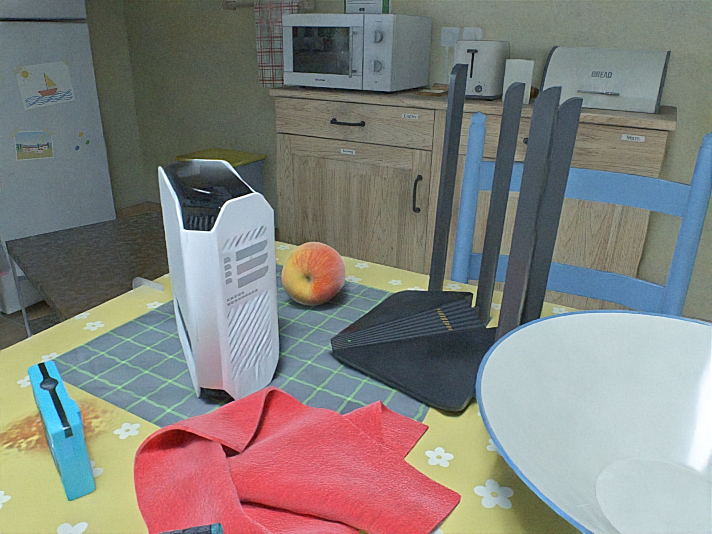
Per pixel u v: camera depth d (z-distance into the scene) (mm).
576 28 1930
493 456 410
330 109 2038
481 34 2070
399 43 1912
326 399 470
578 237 1757
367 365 493
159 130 3096
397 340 512
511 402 363
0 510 352
